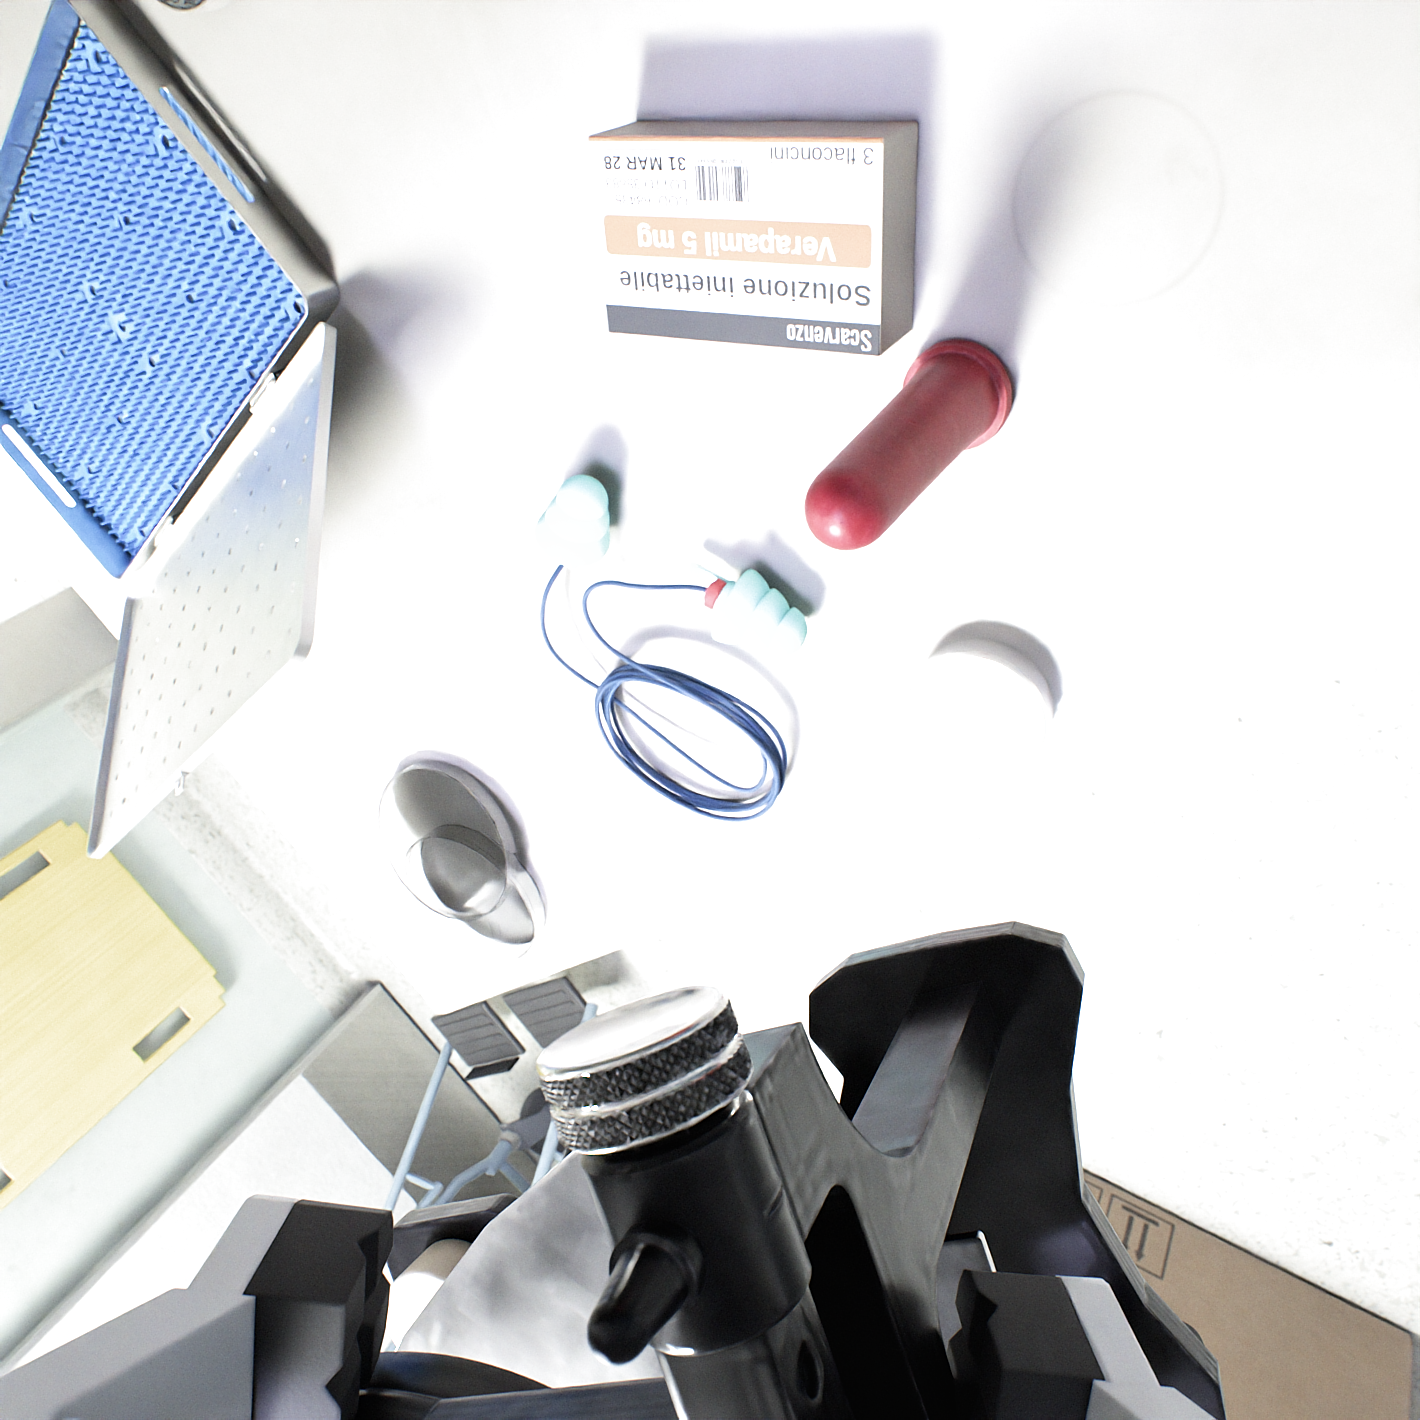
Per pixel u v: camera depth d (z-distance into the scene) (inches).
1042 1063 7.30
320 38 17.05
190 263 20.31
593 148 14.64
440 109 16.72
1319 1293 68.91
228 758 28.45
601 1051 3.69
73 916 91.15
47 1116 85.19
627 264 15.24
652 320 15.49
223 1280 4.27
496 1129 105.94
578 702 21.64
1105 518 15.20
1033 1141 7.39
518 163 16.58
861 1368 4.57
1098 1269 7.35
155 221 20.36
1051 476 15.26
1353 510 13.73
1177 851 58.86
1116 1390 4.18
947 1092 6.00
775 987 79.02
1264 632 14.97
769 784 20.43
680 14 14.47
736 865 21.88
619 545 19.28
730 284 14.71
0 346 24.09
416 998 102.73
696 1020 3.65
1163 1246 70.18
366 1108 98.96
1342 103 11.82
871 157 13.12
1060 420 14.83
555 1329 6.65
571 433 18.57
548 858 24.47
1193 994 62.90
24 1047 85.83
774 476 17.23
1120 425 14.51
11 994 86.51
